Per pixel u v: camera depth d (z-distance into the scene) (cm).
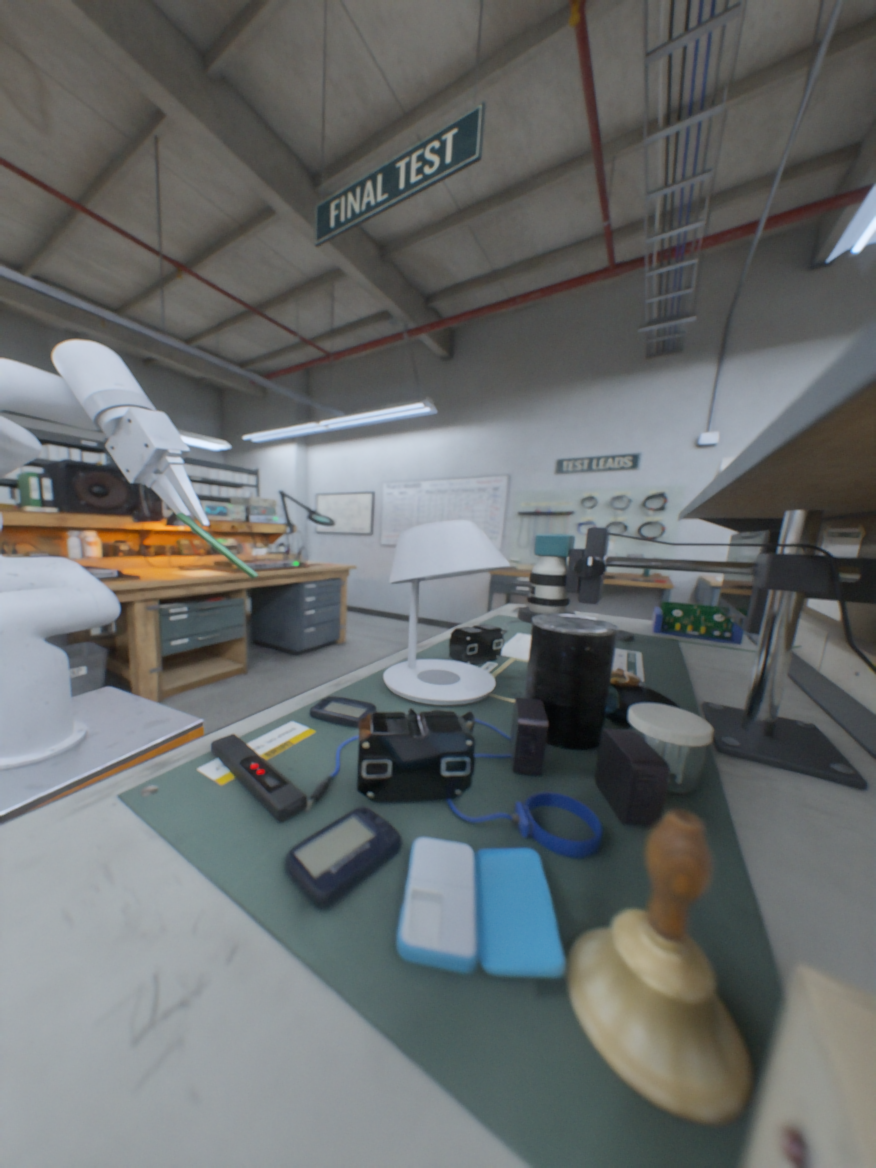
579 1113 16.9
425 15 140.7
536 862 28.6
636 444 285.5
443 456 371.5
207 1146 15.9
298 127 180.9
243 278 290.3
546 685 47.0
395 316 290.4
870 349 15.2
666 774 32.7
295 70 158.7
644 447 283.0
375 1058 18.7
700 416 263.8
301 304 321.3
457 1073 18.1
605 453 297.0
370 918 25.3
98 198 215.5
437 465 376.0
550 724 47.0
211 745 43.2
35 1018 19.8
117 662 214.6
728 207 217.2
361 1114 16.9
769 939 24.9
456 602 380.4
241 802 35.7
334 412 297.7
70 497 214.8
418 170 111.8
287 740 46.6
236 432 511.4
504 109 170.8
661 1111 17.1
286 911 25.6
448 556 53.8
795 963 23.5
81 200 223.5
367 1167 15.5
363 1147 16.0
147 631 194.8
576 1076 18.1
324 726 50.2
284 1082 17.8
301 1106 17.1
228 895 26.7
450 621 386.3
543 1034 19.6
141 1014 20.1
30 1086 17.4
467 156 103.9
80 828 32.4
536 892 26.3
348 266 237.6
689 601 278.0
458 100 162.0
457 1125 16.6
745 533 74.4
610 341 287.6
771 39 144.6
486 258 262.2
